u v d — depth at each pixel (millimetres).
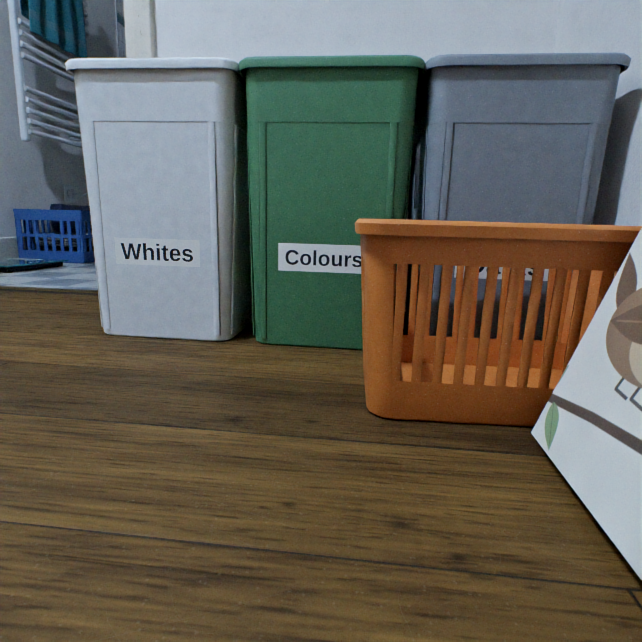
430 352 648
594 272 606
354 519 309
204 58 649
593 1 774
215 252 715
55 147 2225
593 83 605
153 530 292
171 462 375
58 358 640
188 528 295
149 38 1014
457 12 949
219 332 745
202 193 699
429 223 407
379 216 676
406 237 418
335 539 289
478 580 259
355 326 717
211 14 1005
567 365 405
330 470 370
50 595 240
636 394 306
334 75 639
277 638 219
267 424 450
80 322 862
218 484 346
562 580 261
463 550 282
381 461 386
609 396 332
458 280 632
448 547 285
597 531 304
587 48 787
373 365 461
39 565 260
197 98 668
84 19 2244
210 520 304
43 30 1960
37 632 219
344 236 688
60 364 615
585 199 636
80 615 229
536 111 620
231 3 996
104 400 498
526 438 436
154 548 276
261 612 233
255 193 692
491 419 459
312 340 731
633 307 345
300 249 700
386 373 455
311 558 272
